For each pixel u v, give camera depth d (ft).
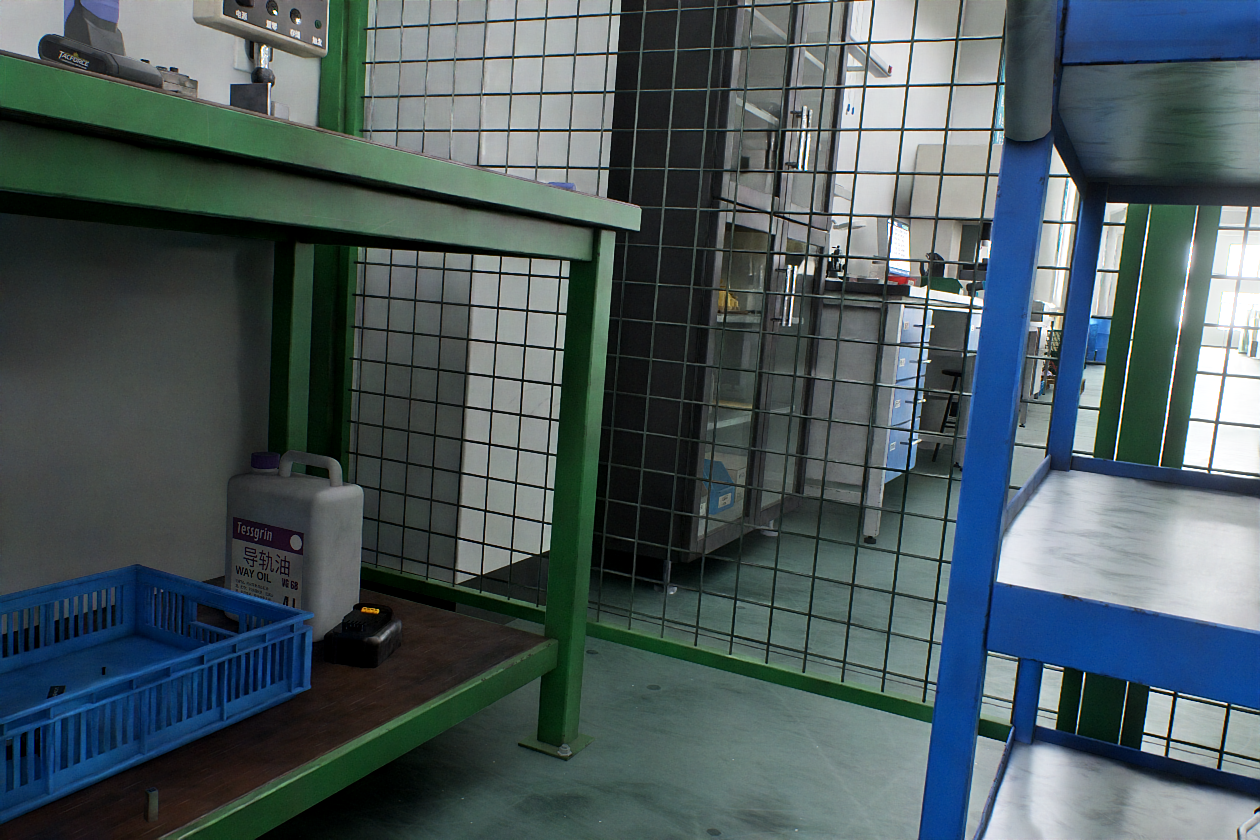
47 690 4.036
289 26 4.887
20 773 3.390
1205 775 3.886
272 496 4.858
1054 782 3.784
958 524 2.016
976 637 2.016
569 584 5.125
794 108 8.757
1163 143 2.948
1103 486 3.667
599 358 5.040
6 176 2.398
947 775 2.063
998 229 1.939
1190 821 3.566
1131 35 1.813
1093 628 1.917
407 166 3.466
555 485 5.117
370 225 3.513
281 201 3.148
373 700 4.275
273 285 5.892
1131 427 4.288
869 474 10.475
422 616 5.370
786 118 8.629
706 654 5.321
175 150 2.796
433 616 5.383
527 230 4.384
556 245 4.610
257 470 5.054
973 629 2.017
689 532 7.890
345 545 4.929
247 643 3.952
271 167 3.104
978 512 1.996
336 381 6.344
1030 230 1.913
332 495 4.819
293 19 4.898
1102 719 4.429
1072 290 3.903
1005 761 3.863
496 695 4.705
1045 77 1.795
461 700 4.451
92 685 3.360
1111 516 3.098
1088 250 3.867
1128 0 1.811
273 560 4.886
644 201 7.843
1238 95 2.294
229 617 5.078
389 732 4.024
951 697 2.048
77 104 2.405
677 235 7.738
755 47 4.989
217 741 3.808
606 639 5.593
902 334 10.279
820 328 10.592
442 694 4.390
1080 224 3.873
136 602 4.677
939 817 2.078
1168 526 3.009
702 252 7.656
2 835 3.104
